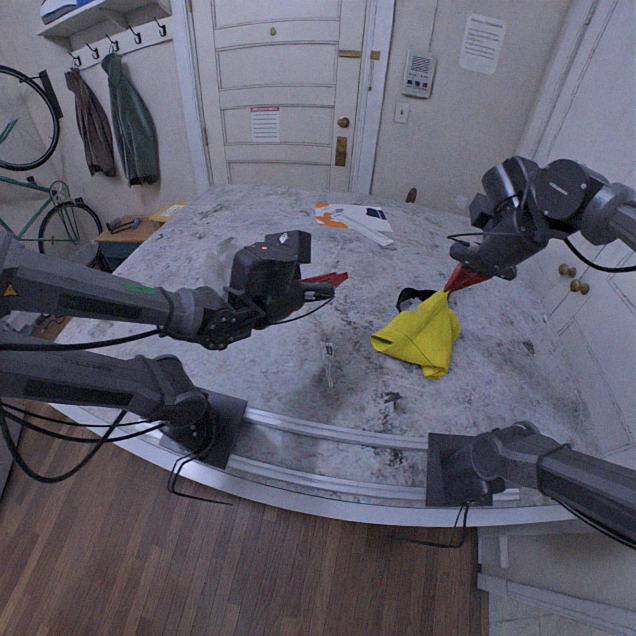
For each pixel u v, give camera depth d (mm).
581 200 133
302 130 1207
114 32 755
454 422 437
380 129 1119
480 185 1201
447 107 943
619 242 466
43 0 502
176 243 807
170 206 1515
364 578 752
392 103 999
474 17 599
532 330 601
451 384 492
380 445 400
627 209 105
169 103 1098
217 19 759
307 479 359
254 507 948
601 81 428
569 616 319
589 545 372
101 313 165
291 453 401
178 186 1546
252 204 1004
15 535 631
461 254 311
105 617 530
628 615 215
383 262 755
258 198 1048
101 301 160
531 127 808
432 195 1333
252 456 393
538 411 439
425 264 764
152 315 205
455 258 325
